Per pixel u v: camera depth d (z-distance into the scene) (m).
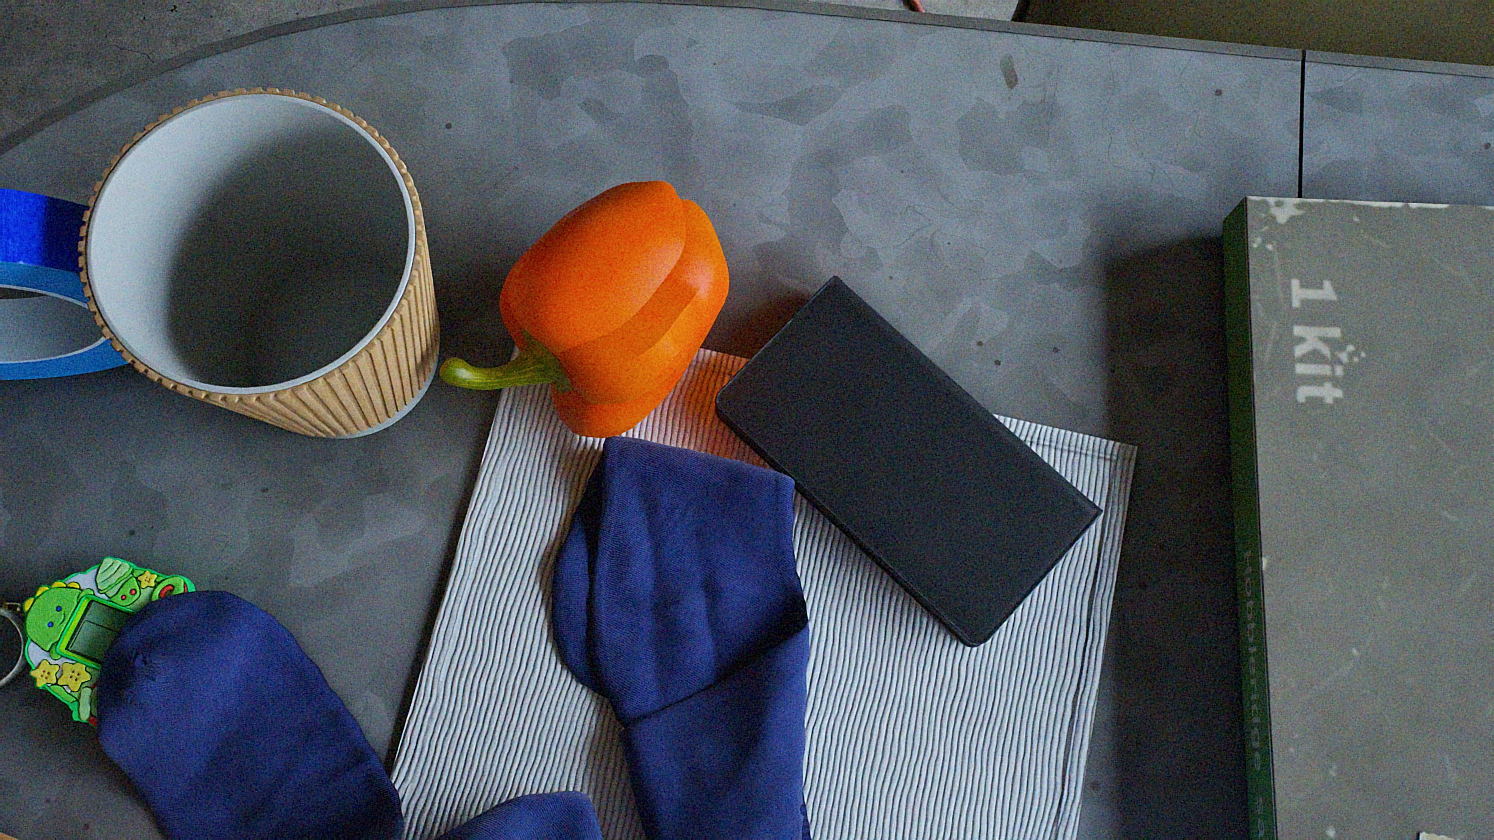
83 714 0.489
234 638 0.496
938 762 0.506
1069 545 0.514
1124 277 0.557
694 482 0.512
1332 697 0.489
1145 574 0.528
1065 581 0.524
